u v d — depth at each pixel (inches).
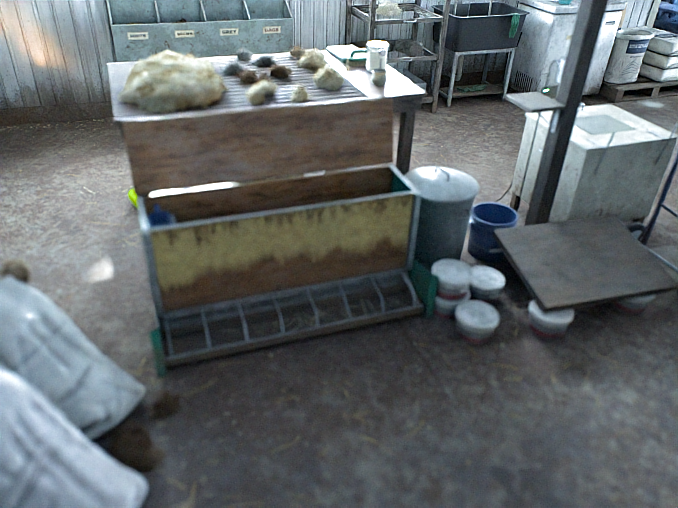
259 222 100.22
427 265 124.00
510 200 157.27
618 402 98.79
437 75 203.00
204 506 80.50
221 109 116.36
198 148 104.28
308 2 198.76
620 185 133.44
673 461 89.41
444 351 107.54
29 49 178.51
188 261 99.57
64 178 159.12
